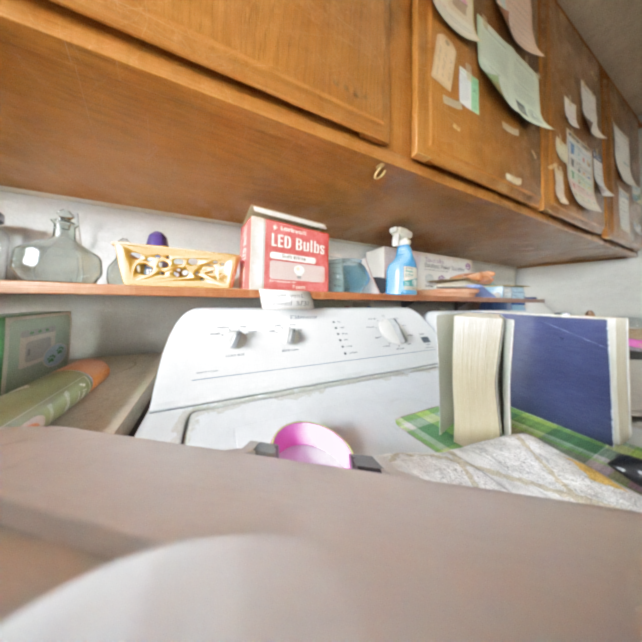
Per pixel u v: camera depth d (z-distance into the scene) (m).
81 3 0.144
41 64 0.173
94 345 0.418
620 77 0.680
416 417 0.217
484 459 0.130
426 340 0.438
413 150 0.288
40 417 0.169
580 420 0.193
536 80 0.418
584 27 0.559
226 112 0.207
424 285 0.695
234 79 0.198
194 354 0.271
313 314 0.382
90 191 0.382
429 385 0.302
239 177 0.330
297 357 0.317
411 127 0.296
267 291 0.309
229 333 0.295
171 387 0.240
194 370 0.259
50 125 0.235
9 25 0.143
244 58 0.184
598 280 0.890
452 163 0.311
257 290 0.306
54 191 0.385
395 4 0.291
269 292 0.309
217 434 0.187
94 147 0.269
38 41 0.151
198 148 0.268
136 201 0.420
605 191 0.572
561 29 0.487
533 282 1.069
